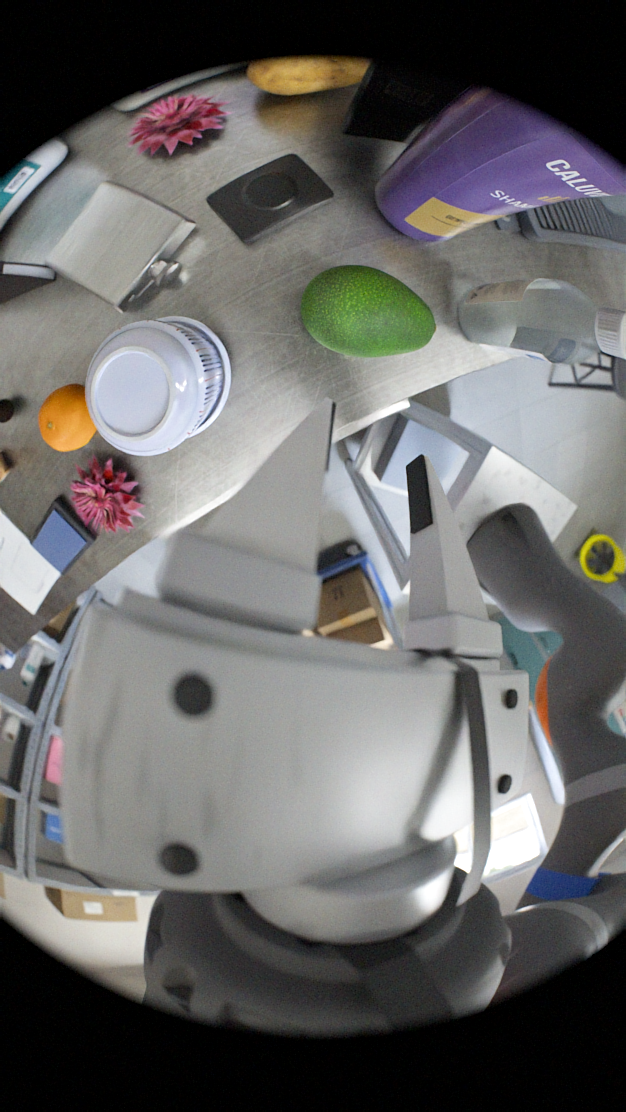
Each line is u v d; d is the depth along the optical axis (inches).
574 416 44.04
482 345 7.28
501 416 44.25
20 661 39.38
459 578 3.25
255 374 8.08
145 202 2.87
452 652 2.69
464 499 19.71
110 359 4.21
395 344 6.13
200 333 6.00
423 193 2.97
